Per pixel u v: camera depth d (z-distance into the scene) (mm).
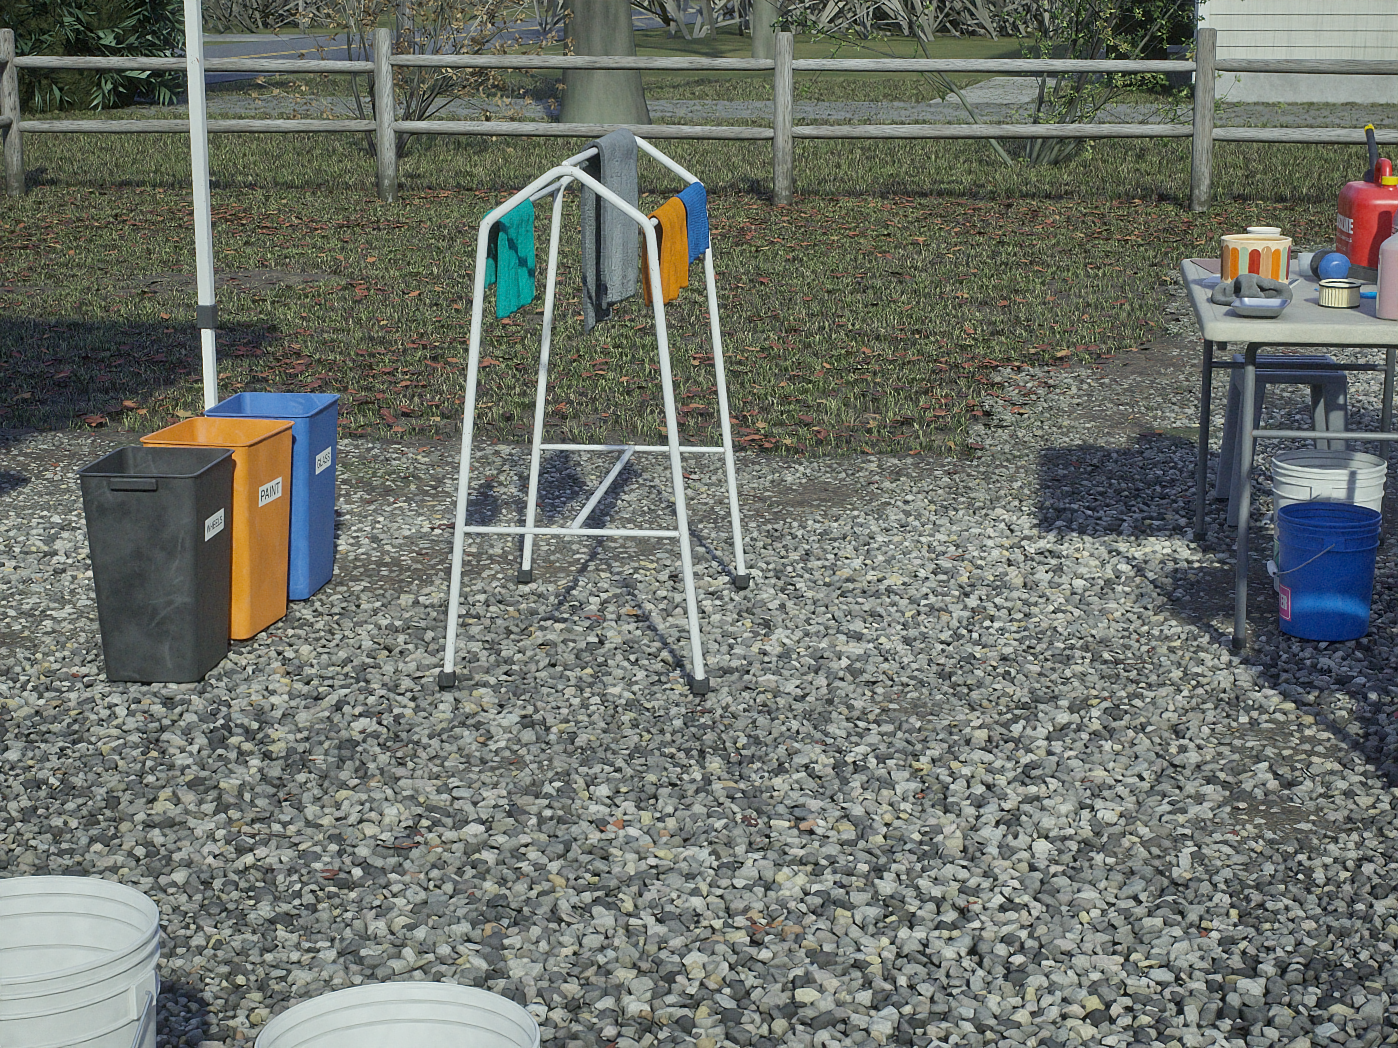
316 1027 2768
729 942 3893
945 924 3952
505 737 4941
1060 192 16587
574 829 4405
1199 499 6528
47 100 25792
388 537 6680
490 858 4272
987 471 7492
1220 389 8939
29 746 4899
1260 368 6402
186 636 5259
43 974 2606
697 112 25260
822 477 7405
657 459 7702
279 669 5410
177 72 27132
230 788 4634
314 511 5978
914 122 24173
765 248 13440
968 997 3687
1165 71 15378
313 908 4043
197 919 3985
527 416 8642
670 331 10431
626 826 4423
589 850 4318
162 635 5264
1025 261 12775
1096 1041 3543
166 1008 3655
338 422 8385
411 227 14568
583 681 5321
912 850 4296
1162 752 4820
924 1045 3518
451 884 4138
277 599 5773
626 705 5163
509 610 5889
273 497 5685
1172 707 5112
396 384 9280
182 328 10733
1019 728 4985
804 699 5189
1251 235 5825
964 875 4176
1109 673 5372
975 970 3797
